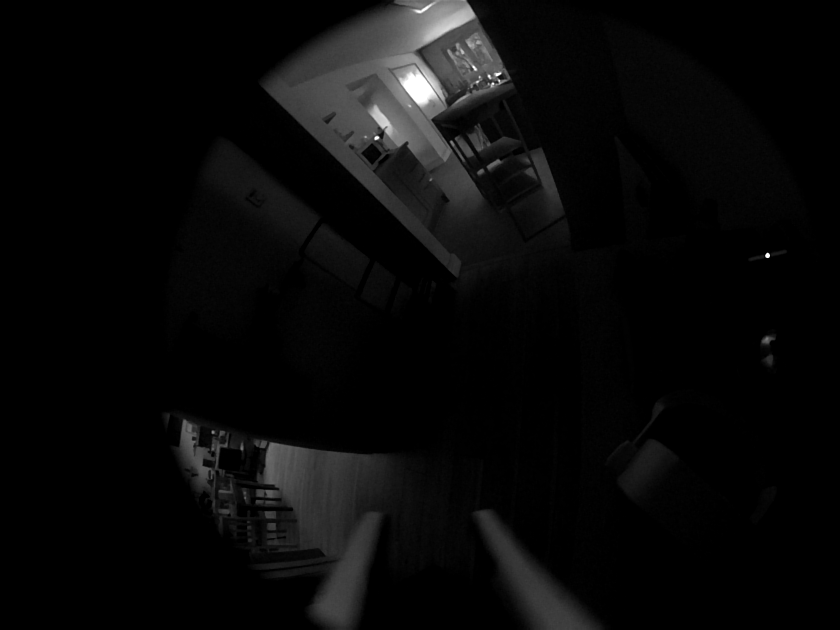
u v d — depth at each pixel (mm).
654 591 114
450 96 3573
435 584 797
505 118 2006
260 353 807
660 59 229
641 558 141
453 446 1235
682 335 222
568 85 572
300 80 1018
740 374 156
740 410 157
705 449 163
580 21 330
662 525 108
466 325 1574
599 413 234
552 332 1267
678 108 287
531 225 1719
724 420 164
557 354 1201
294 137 687
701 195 362
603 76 507
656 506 117
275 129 607
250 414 706
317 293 1141
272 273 884
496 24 377
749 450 134
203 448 1931
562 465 950
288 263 970
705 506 97
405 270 1781
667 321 237
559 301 1328
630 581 132
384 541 57
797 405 109
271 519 1337
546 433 1051
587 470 213
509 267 1624
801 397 107
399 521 1146
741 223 252
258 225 784
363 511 1290
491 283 1636
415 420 1251
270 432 769
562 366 1161
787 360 97
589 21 322
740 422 151
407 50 2306
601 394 242
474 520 73
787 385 133
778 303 144
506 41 438
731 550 70
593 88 562
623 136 596
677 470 120
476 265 1790
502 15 344
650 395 216
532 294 1436
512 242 1727
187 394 435
